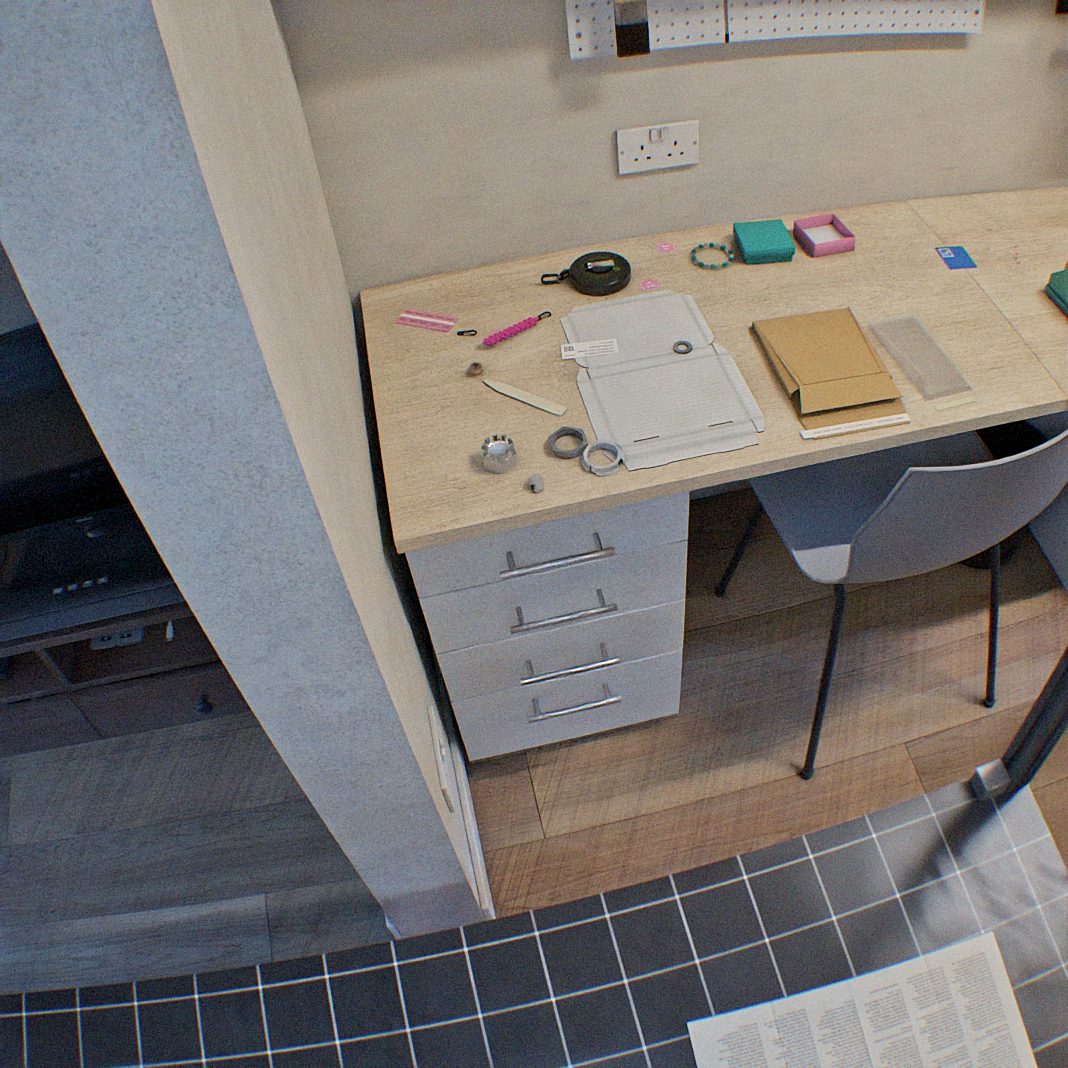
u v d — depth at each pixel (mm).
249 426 758
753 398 1454
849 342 1490
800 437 1399
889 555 1424
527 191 1644
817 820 1790
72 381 685
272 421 760
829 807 1804
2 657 1800
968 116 1660
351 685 1047
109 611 1609
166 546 835
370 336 1632
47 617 1586
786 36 1464
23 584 1624
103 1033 806
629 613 1633
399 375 1560
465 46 1418
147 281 640
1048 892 815
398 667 1231
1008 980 767
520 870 1788
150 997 831
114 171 572
